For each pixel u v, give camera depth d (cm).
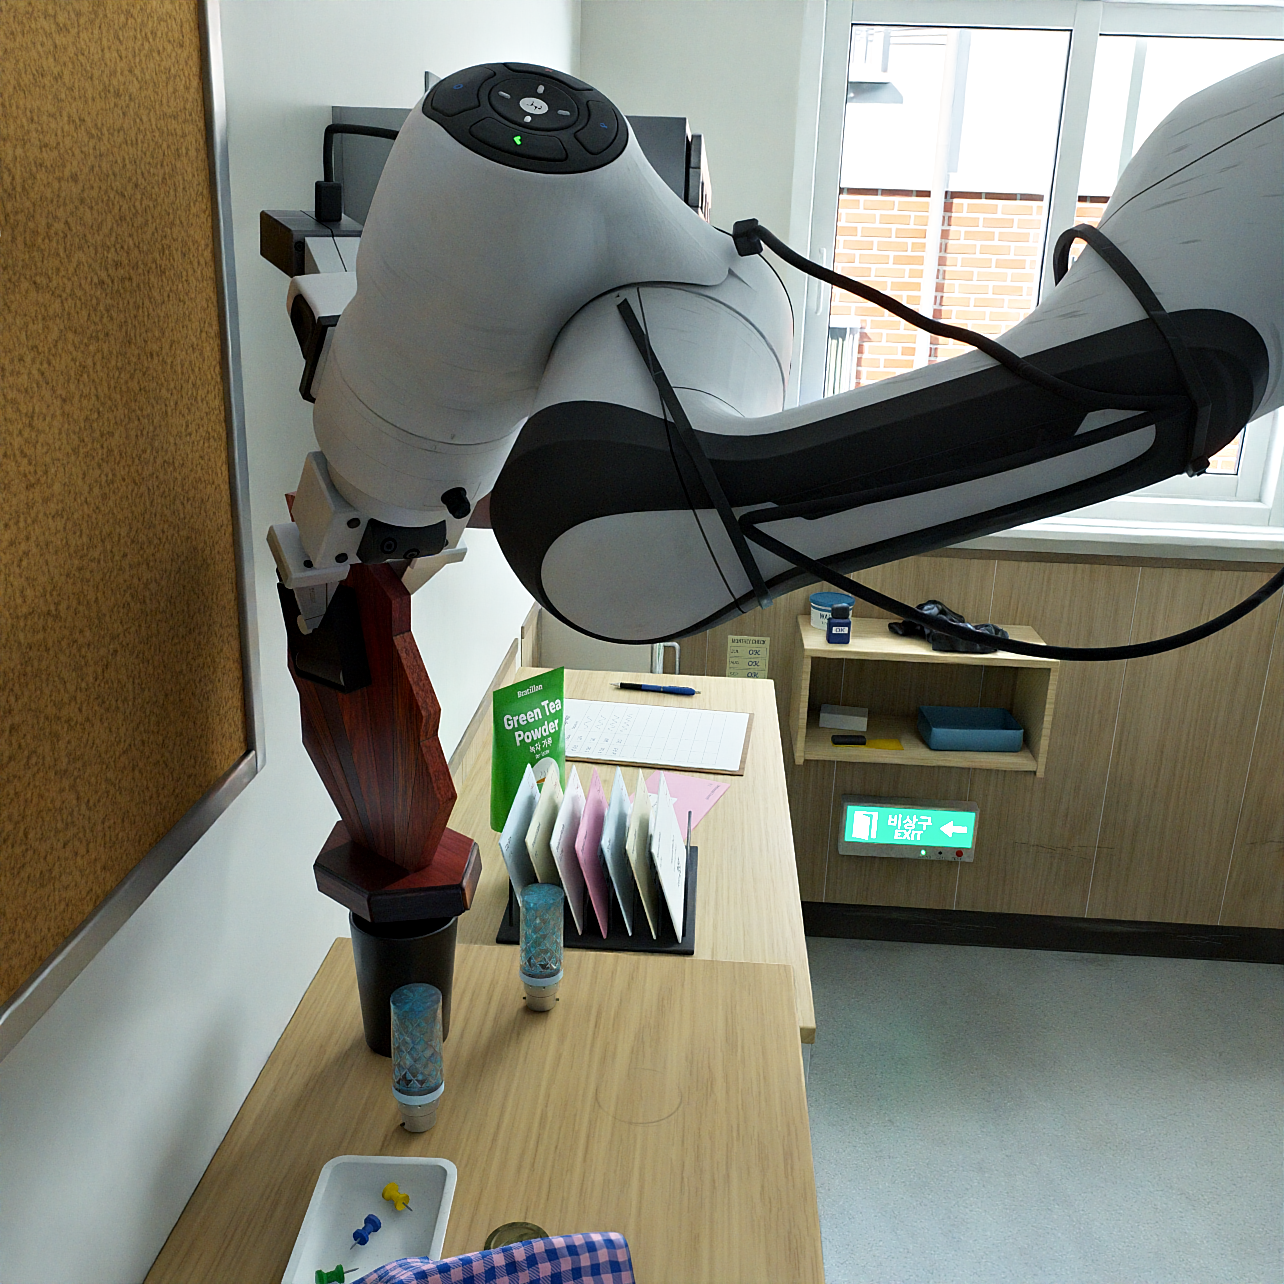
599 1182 76.2
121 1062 64.1
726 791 154.6
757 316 47.7
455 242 43.5
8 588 49.0
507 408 51.2
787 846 140.8
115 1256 64.5
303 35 83.7
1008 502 41.0
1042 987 274.5
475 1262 64.2
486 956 100.0
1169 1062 250.1
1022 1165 220.1
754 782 157.6
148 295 59.8
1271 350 38.5
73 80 52.0
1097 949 288.7
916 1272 196.0
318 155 88.1
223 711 71.9
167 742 64.5
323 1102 82.4
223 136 66.5
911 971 278.9
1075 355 37.8
